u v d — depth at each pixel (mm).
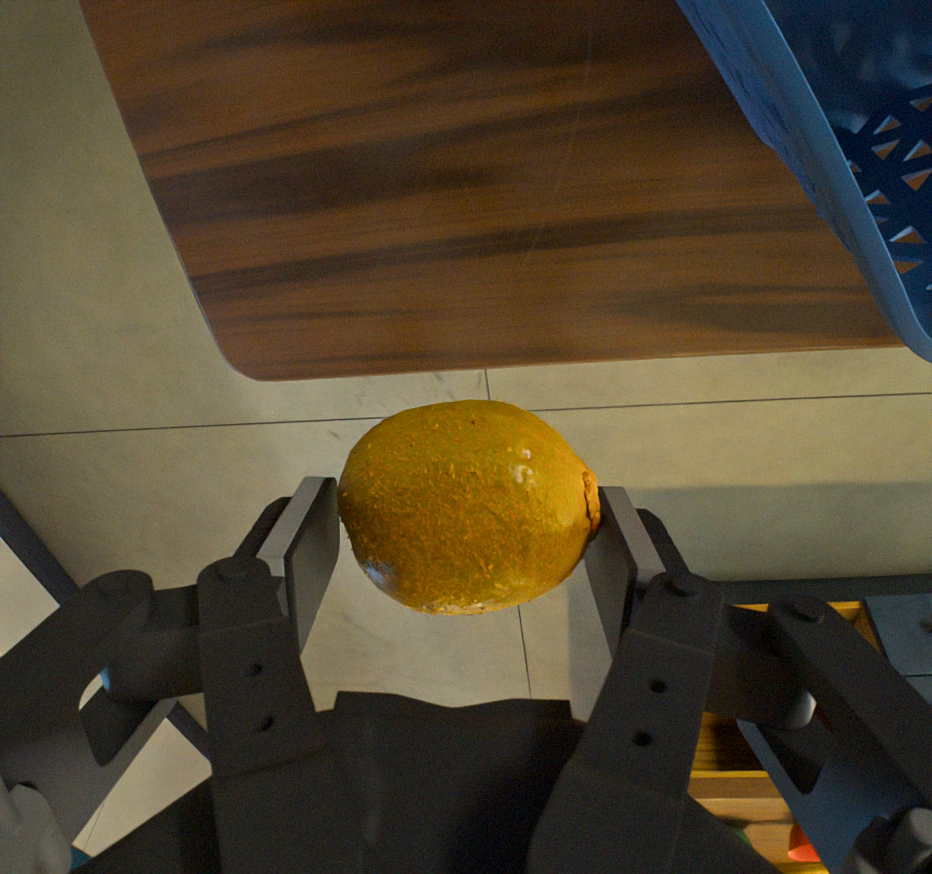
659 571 107
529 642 1739
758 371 1091
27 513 1646
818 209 149
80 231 1064
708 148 191
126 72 194
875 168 156
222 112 200
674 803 55
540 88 186
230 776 59
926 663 1148
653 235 211
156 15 182
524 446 116
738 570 1442
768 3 157
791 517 1311
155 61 191
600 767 61
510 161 201
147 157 213
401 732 73
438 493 113
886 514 1274
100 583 95
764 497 1283
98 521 1621
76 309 1176
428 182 209
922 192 139
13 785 67
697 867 56
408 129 198
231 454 1388
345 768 68
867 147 164
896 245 132
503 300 234
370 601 1700
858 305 217
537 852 50
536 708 78
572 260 221
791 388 1104
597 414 1195
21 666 78
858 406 1110
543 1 170
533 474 114
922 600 1257
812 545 1360
